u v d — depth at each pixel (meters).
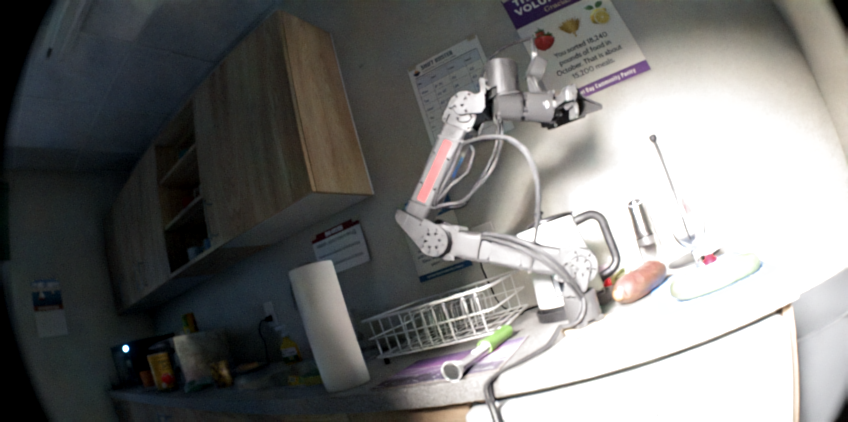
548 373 0.550
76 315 1.813
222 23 1.657
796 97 0.790
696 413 0.445
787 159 0.822
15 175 1.527
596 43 1.079
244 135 1.300
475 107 0.705
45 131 1.499
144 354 1.804
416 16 1.356
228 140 1.348
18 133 1.311
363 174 1.408
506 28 1.209
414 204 0.757
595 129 1.097
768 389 0.391
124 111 1.874
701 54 0.935
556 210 1.154
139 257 1.811
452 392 0.619
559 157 1.147
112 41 1.309
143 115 2.028
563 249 0.655
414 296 1.365
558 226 0.835
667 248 1.007
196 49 1.745
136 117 2.001
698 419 0.442
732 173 0.913
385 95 1.413
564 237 0.829
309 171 1.157
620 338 0.522
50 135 1.565
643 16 1.008
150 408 1.367
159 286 1.694
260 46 1.278
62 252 1.841
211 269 1.737
